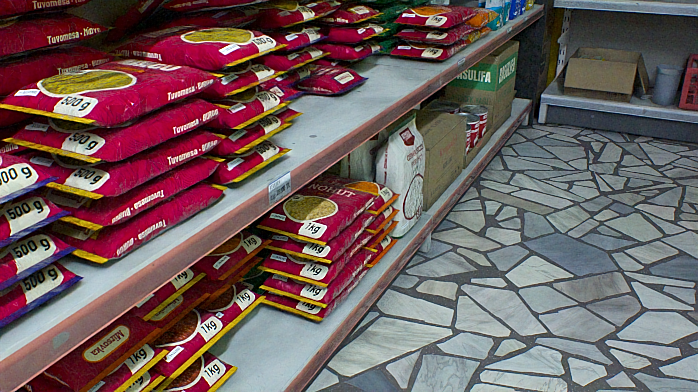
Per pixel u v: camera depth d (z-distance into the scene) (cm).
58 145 67.3
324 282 122.3
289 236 124.6
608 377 131.4
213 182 90.9
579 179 225.4
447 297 158.0
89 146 66.0
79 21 82.1
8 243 58.1
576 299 157.2
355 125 116.9
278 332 125.6
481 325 147.4
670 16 271.8
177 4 104.4
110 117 65.1
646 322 148.5
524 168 234.7
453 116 191.4
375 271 146.4
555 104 273.2
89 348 86.7
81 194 66.3
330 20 142.9
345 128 116.1
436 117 190.4
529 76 271.5
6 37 73.1
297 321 128.9
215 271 108.0
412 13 162.7
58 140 67.4
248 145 90.4
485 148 219.9
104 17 114.4
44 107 65.6
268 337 124.2
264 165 94.4
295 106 128.7
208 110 78.2
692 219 196.8
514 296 158.3
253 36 91.3
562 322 148.5
